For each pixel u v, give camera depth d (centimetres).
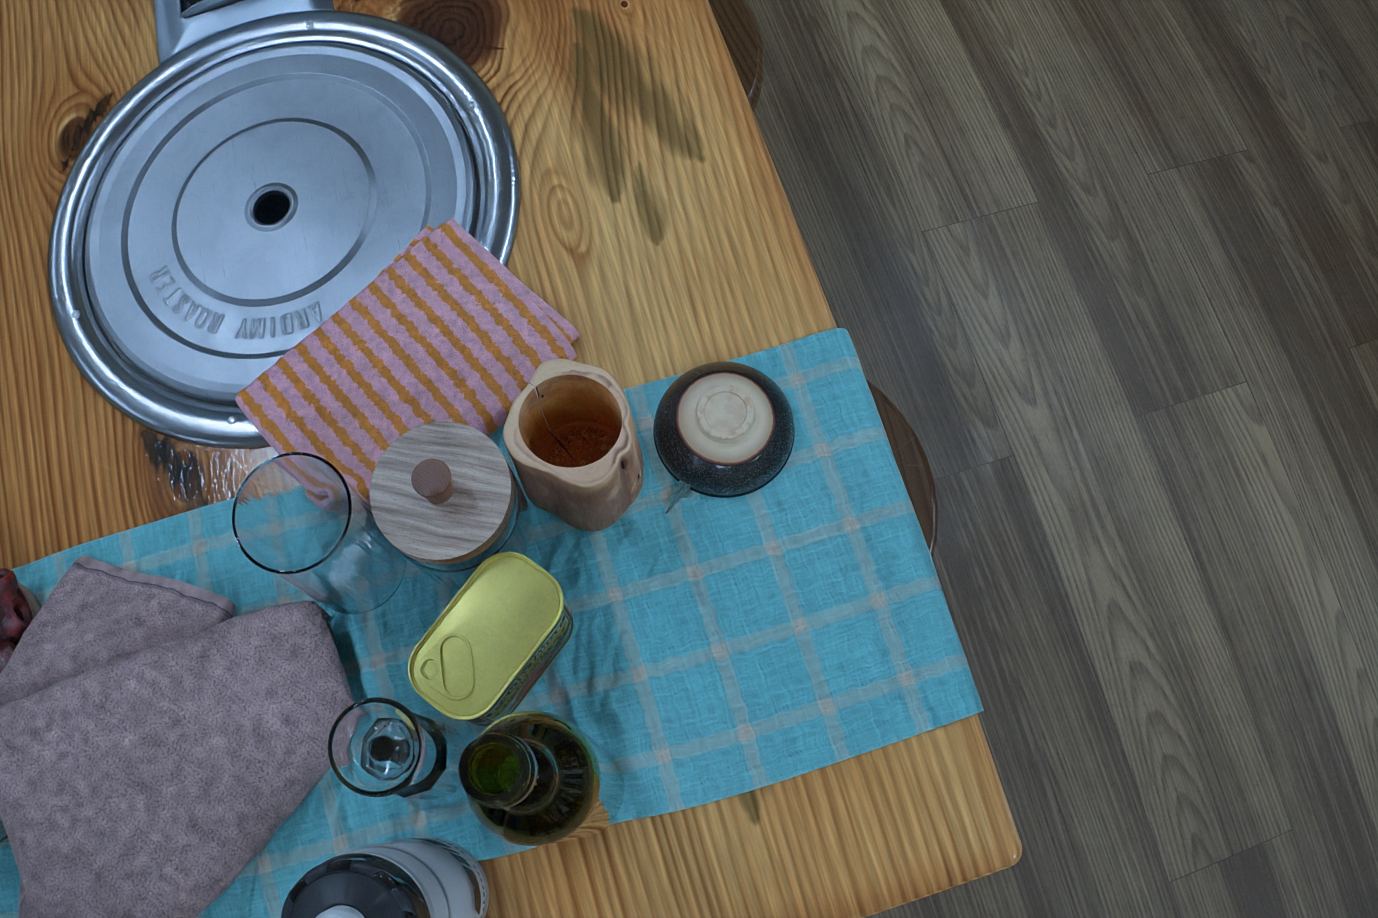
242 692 70.9
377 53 89.9
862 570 77.1
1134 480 153.3
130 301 83.4
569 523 77.6
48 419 81.1
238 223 85.2
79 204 86.2
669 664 75.3
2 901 70.2
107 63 91.1
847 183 167.6
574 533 78.1
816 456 79.5
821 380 81.2
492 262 83.1
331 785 72.9
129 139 87.9
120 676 68.9
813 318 82.8
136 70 90.7
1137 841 138.6
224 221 85.3
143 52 91.3
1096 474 153.6
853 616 76.1
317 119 88.3
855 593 76.6
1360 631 146.2
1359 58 175.5
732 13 124.7
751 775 73.0
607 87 89.1
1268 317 160.7
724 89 88.9
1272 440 154.8
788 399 80.8
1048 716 143.8
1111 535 151.0
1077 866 137.8
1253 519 151.4
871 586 76.7
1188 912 135.5
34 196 87.1
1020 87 172.8
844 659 75.3
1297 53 175.5
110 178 86.8
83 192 86.6
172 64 90.0
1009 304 161.5
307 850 71.6
